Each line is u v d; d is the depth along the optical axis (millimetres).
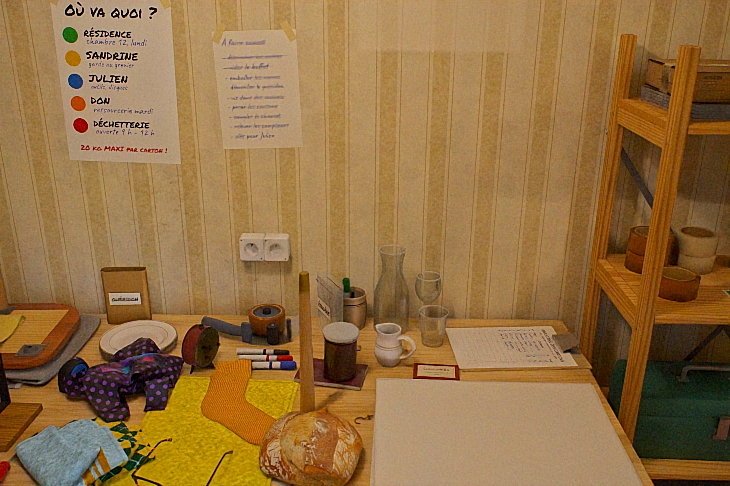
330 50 1701
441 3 1657
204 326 1655
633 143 1769
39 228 1883
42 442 1330
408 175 1811
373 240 1878
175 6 1670
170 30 1689
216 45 1700
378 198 1835
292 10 1669
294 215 1856
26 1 1673
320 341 1803
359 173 1811
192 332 1633
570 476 1266
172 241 1890
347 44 1695
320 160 1801
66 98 1754
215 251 1898
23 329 1728
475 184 1816
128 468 1303
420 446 1346
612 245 1870
